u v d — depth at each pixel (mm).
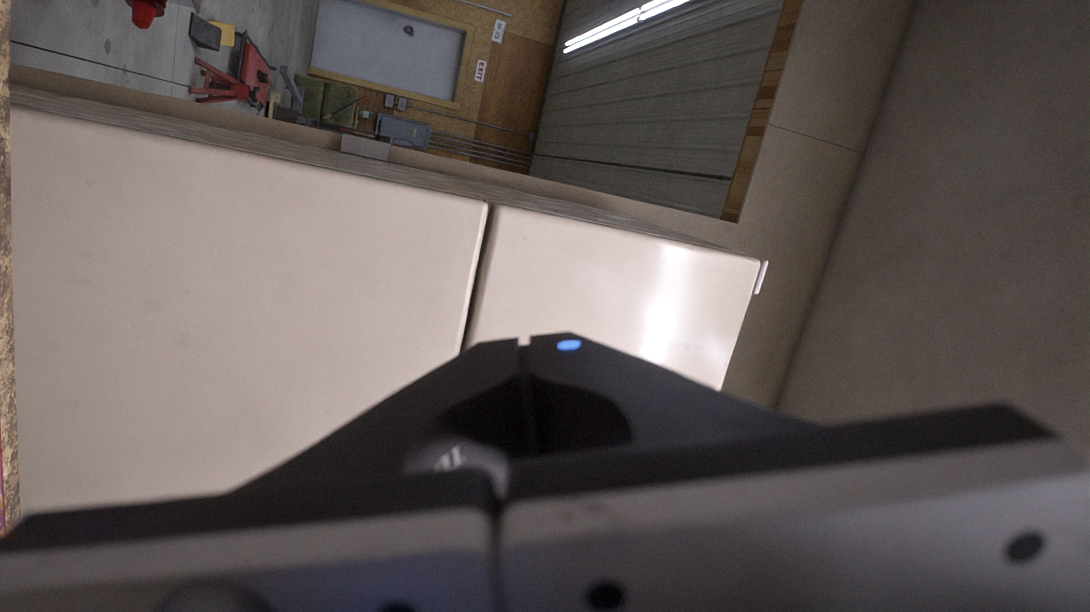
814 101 1661
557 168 7693
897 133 1647
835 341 1760
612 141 6048
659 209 1640
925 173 1545
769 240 1762
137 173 685
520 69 8548
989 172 1380
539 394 92
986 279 1354
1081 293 1164
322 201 747
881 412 1574
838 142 1721
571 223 843
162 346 750
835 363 1748
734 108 4048
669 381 82
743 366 1879
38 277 690
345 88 6910
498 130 8731
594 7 7176
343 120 6987
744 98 3951
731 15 4240
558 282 863
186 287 736
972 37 1463
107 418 759
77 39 1905
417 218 784
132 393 758
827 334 1793
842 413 1697
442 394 88
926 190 1535
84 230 688
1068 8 1253
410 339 832
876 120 1724
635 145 5465
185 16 2886
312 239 758
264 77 4273
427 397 88
